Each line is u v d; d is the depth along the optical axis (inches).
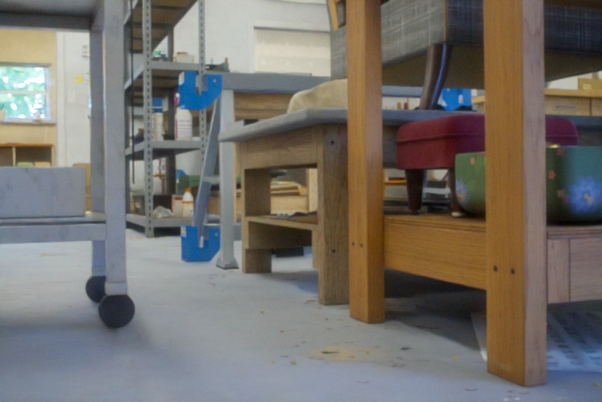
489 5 40.95
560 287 39.34
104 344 50.57
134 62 290.33
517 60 38.69
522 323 38.73
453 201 53.65
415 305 65.46
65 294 74.61
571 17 73.88
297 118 64.76
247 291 75.38
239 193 171.03
